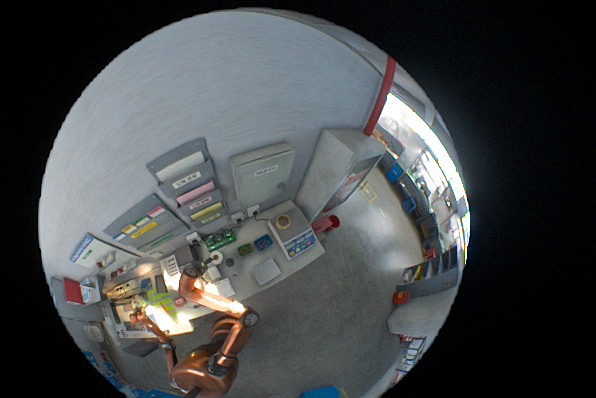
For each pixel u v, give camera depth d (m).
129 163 0.297
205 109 0.304
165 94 0.192
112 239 0.480
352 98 0.385
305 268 1.800
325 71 0.239
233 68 0.204
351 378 0.696
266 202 1.050
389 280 1.545
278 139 0.553
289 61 0.204
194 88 0.223
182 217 0.709
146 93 0.152
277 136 0.534
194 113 0.299
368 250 1.846
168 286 0.878
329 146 0.604
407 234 1.902
